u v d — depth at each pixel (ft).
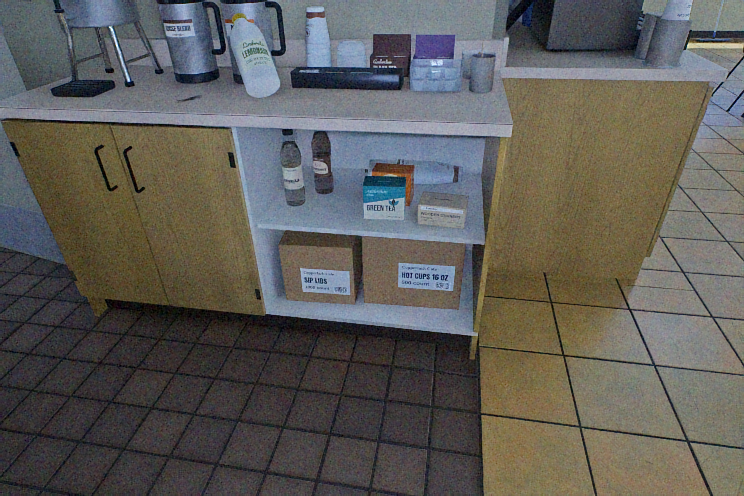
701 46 21.054
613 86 5.496
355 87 4.868
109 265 5.764
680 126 5.603
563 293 6.630
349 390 5.280
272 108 4.384
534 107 5.784
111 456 4.662
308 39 5.246
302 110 4.307
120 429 4.923
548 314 6.267
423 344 5.858
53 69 6.519
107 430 4.918
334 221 5.209
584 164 6.058
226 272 5.477
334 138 6.245
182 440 4.794
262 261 5.449
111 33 4.999
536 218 6.595
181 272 5.608
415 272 5.495
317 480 4.407
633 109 5.593
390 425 4.883
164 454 4.671
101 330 6.221
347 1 5.380
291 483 4.381
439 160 6.149
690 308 6.299
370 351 5.778
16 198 7.021
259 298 5.605
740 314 6.174
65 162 5.022
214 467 4.543
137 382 5.455
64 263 7.479
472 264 6.471
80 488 4.391
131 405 5.187
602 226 6.482
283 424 4.933
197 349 5.880
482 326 6.103
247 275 5.443
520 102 5.781
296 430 4.868
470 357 5.612
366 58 5.617
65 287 7.050
